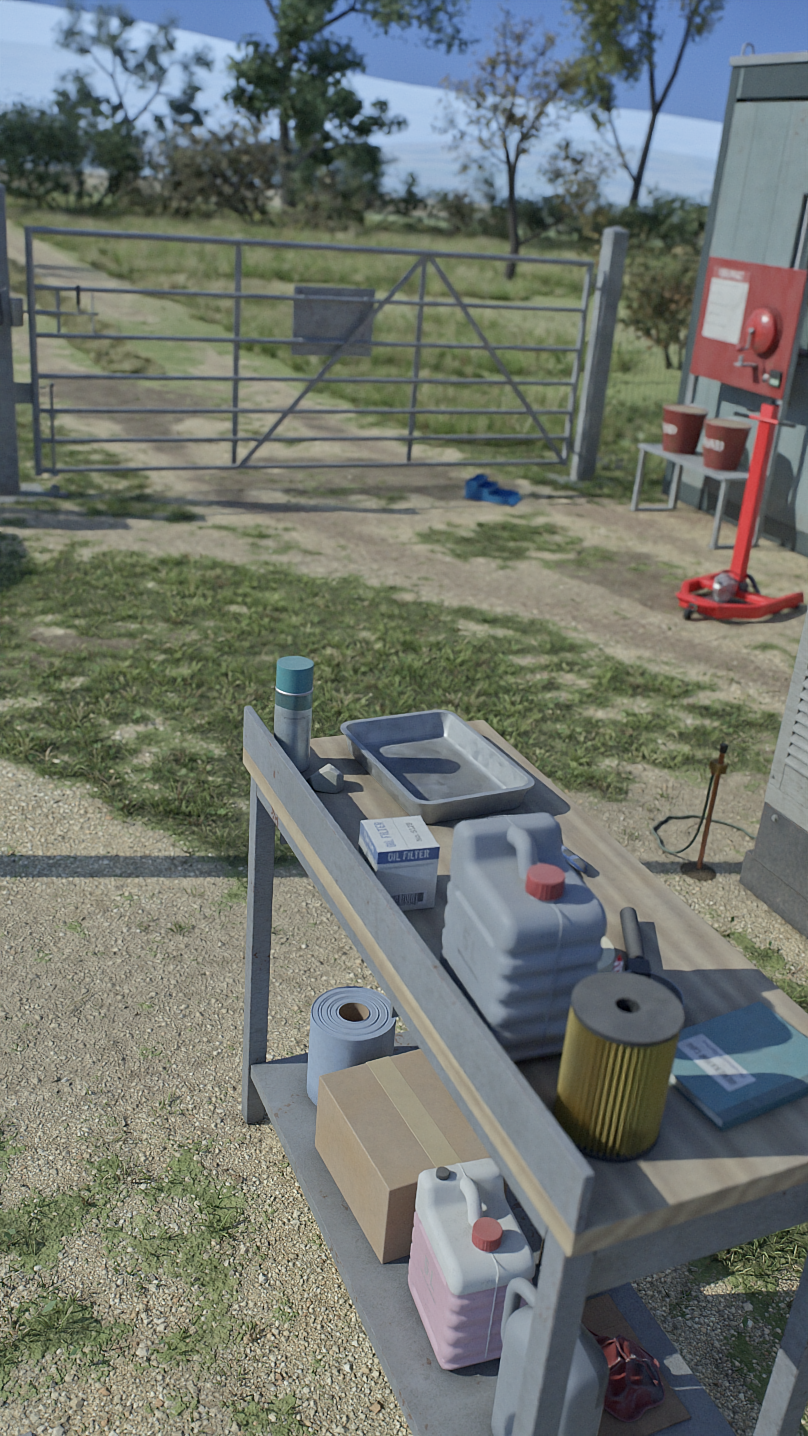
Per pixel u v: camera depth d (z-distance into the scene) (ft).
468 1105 4.886
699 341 24.387
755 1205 4.617
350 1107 7.056
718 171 24.350
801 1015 5.340
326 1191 7.184
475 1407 5.990
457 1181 6.229
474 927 4.840
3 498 22.329
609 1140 4.412
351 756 7.332
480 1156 6.785
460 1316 5.965
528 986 4.681
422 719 7.602
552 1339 4.434
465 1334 6.021
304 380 24.092
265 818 7.390
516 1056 4.824
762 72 22.943
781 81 22.513
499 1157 4.667
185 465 23.867
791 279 21.851
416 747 7.491
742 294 23.074
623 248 25.559
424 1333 6.353
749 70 23.258
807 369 22.664
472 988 4.906
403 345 24.626
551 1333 4.418
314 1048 7.688
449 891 5.075
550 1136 4.195
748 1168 4.464
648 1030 4.269
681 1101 4.768
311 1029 7.703
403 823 5.923
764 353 22.633
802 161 22.246
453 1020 4.859
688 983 5.490
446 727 7.645
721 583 19.622
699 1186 4.363
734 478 22.708
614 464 29.032
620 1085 4.304
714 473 22.897
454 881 5.013
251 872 7.573
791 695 10.866
